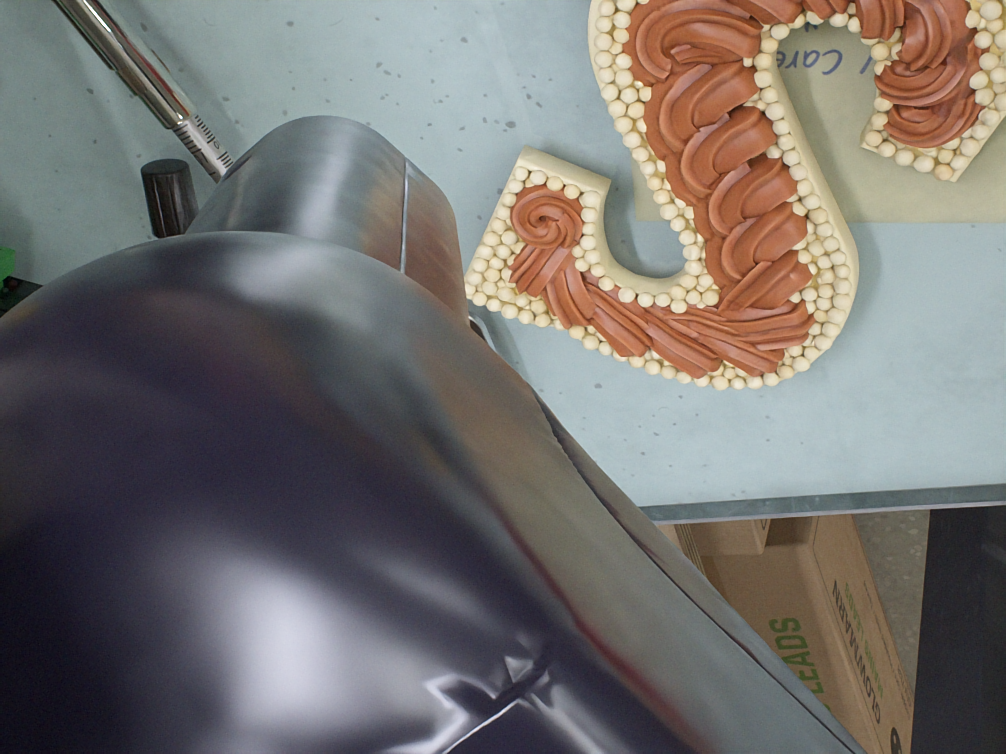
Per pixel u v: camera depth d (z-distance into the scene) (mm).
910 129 401
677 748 94
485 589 94
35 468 104
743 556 1326
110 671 98
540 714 92
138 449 101
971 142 402
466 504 98
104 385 105
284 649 95
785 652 1375
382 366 107
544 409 127
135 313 110
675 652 104
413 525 96
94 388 105
